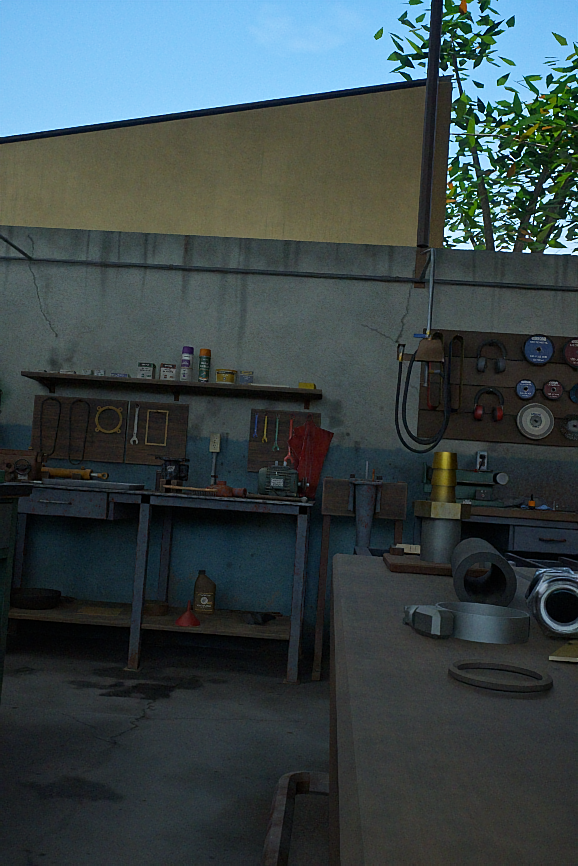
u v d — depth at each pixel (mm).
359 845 113
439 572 486
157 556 4480
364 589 396
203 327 4548
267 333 4527
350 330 4504
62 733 2825
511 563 1128
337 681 216
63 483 3865
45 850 1956
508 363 4425
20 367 4588
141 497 3840
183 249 4583
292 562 4439
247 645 4423
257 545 4455
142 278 4584
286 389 4250
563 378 4404
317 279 4532
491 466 4416
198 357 4539
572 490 4385
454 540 511
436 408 4366
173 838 2068
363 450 4458
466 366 4436
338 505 4103
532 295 4464
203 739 2865
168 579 4405
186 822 2169
